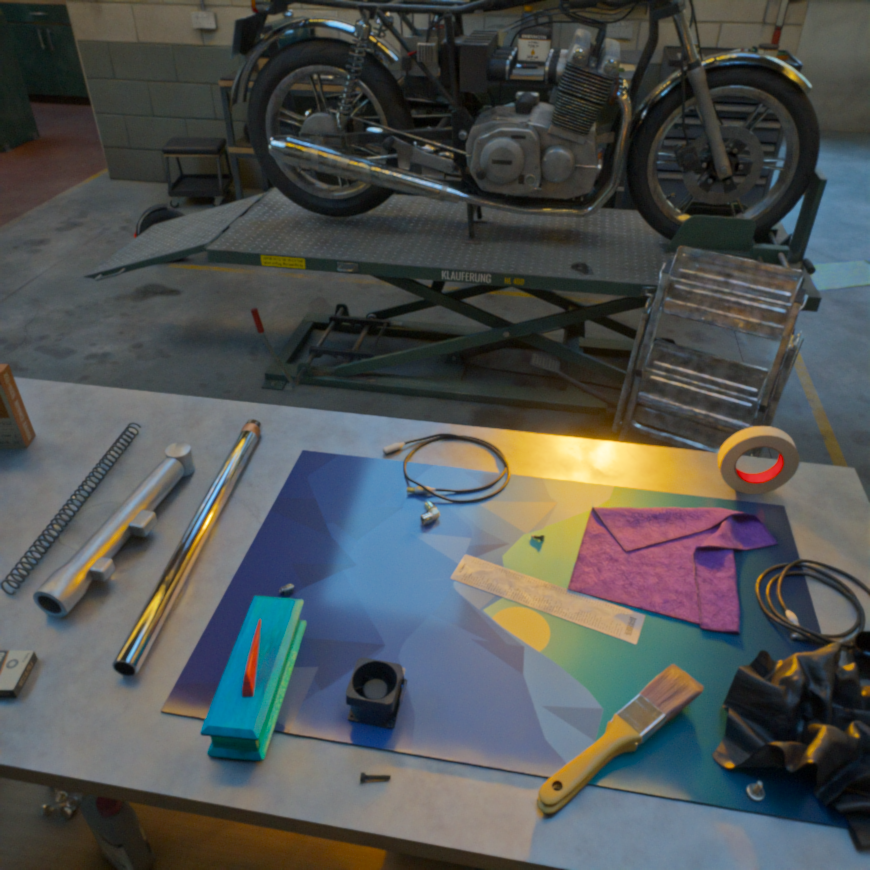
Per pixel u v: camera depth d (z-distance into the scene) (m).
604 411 3.026
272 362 3.281
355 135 2.726
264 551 1.190
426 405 3.091
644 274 2.668
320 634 1.058
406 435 1.454
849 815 0.852
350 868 1.380
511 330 2.922
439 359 3.396
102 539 1.147
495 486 1.325
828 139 6.512
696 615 1.089
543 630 1.067
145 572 1.157
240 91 2.881
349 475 1.347
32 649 1.038
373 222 3.063
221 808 0.871
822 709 0.925
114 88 5.067
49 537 1.217
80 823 1.443
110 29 4.850
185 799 0.874
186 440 1.435
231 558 1.183
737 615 1.085
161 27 4.787
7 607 1.098
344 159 2.690
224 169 5.263
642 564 1.170
